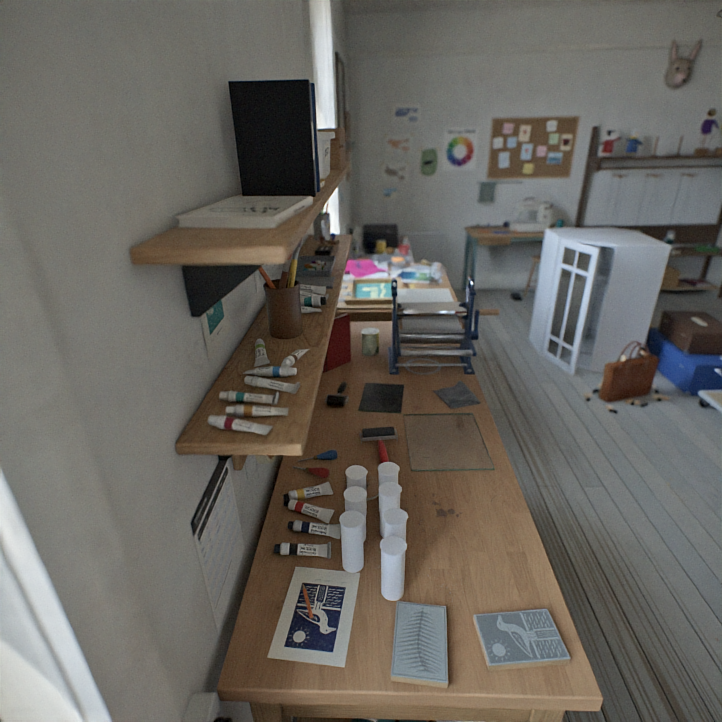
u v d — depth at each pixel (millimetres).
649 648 1818
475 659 892
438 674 851
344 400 1701
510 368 3919
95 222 537
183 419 777
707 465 2771
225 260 606
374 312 2757
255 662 895
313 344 1067
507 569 1070
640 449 2920
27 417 406
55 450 435
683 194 5285
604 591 2042
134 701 585
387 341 2219
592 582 2083
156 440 683
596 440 3009
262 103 940
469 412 1657
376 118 5052
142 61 646
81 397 511
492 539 1148
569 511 2465
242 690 854
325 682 860
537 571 1064
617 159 4857
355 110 5025
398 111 5014
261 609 993
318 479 1357
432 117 5030
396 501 1107
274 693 854
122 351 593
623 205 5357
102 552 506
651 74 4796
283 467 1408
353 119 5037
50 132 464
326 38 3121
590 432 3088
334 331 1912
